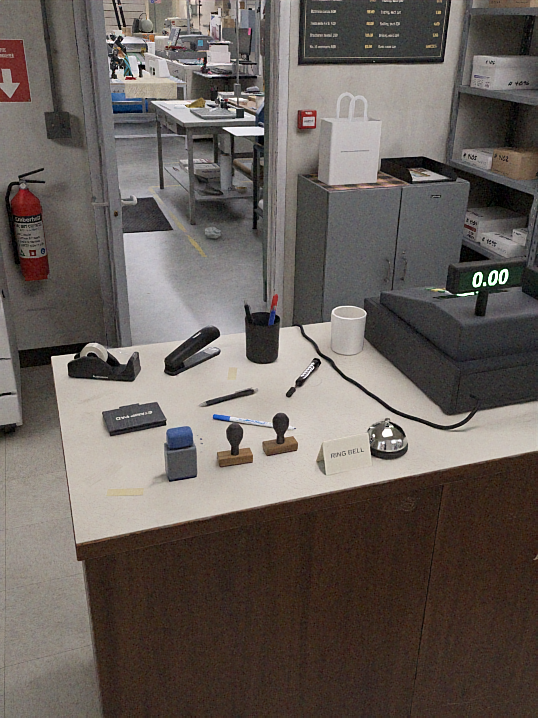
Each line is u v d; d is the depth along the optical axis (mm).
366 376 1564
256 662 1339
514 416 1418
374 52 3533
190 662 1281
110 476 1214
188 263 5194
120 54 13446
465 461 1272
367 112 3667
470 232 3816
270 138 3618
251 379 1543
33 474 2808
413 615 1433
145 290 4676
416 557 1362
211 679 1318
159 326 4145
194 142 9992
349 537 1279
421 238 3600
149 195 7086
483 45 3722
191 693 1316
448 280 1349
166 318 4255
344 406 1443
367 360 1637
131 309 4374
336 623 1367
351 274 3554
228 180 6347
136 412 1380
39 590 2252
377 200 3425
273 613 1298
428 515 1323
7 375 2871
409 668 1503
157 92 8980
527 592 1526
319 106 3570
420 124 3794
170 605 1207
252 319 1634
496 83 3490
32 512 2597
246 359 1632
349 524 1266
